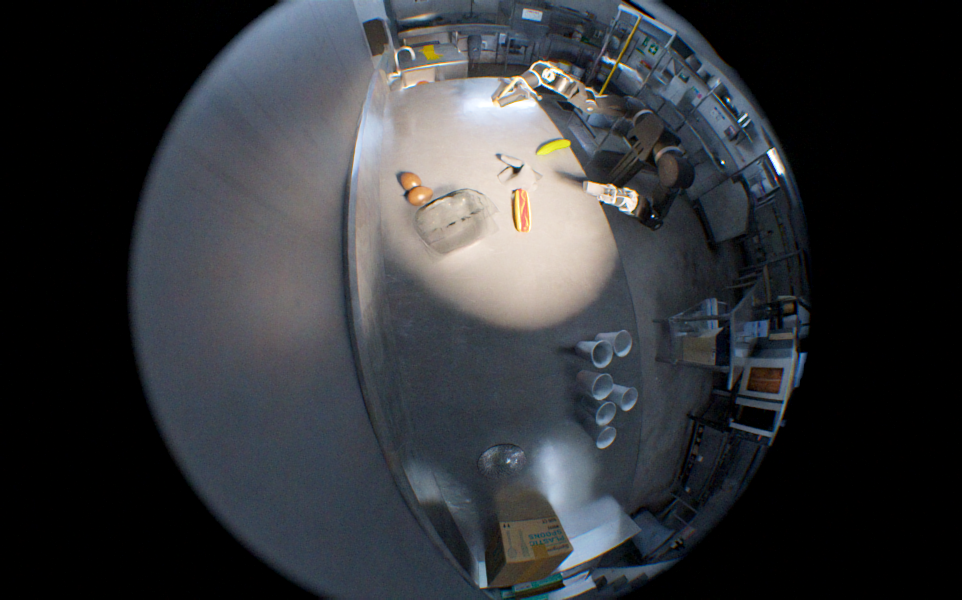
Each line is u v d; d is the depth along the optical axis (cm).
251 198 12.3
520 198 51.6
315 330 23.1
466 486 40.5
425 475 36.3
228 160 7.4
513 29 114.4
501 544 26.9
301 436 13.6
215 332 7.4
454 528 33.9
